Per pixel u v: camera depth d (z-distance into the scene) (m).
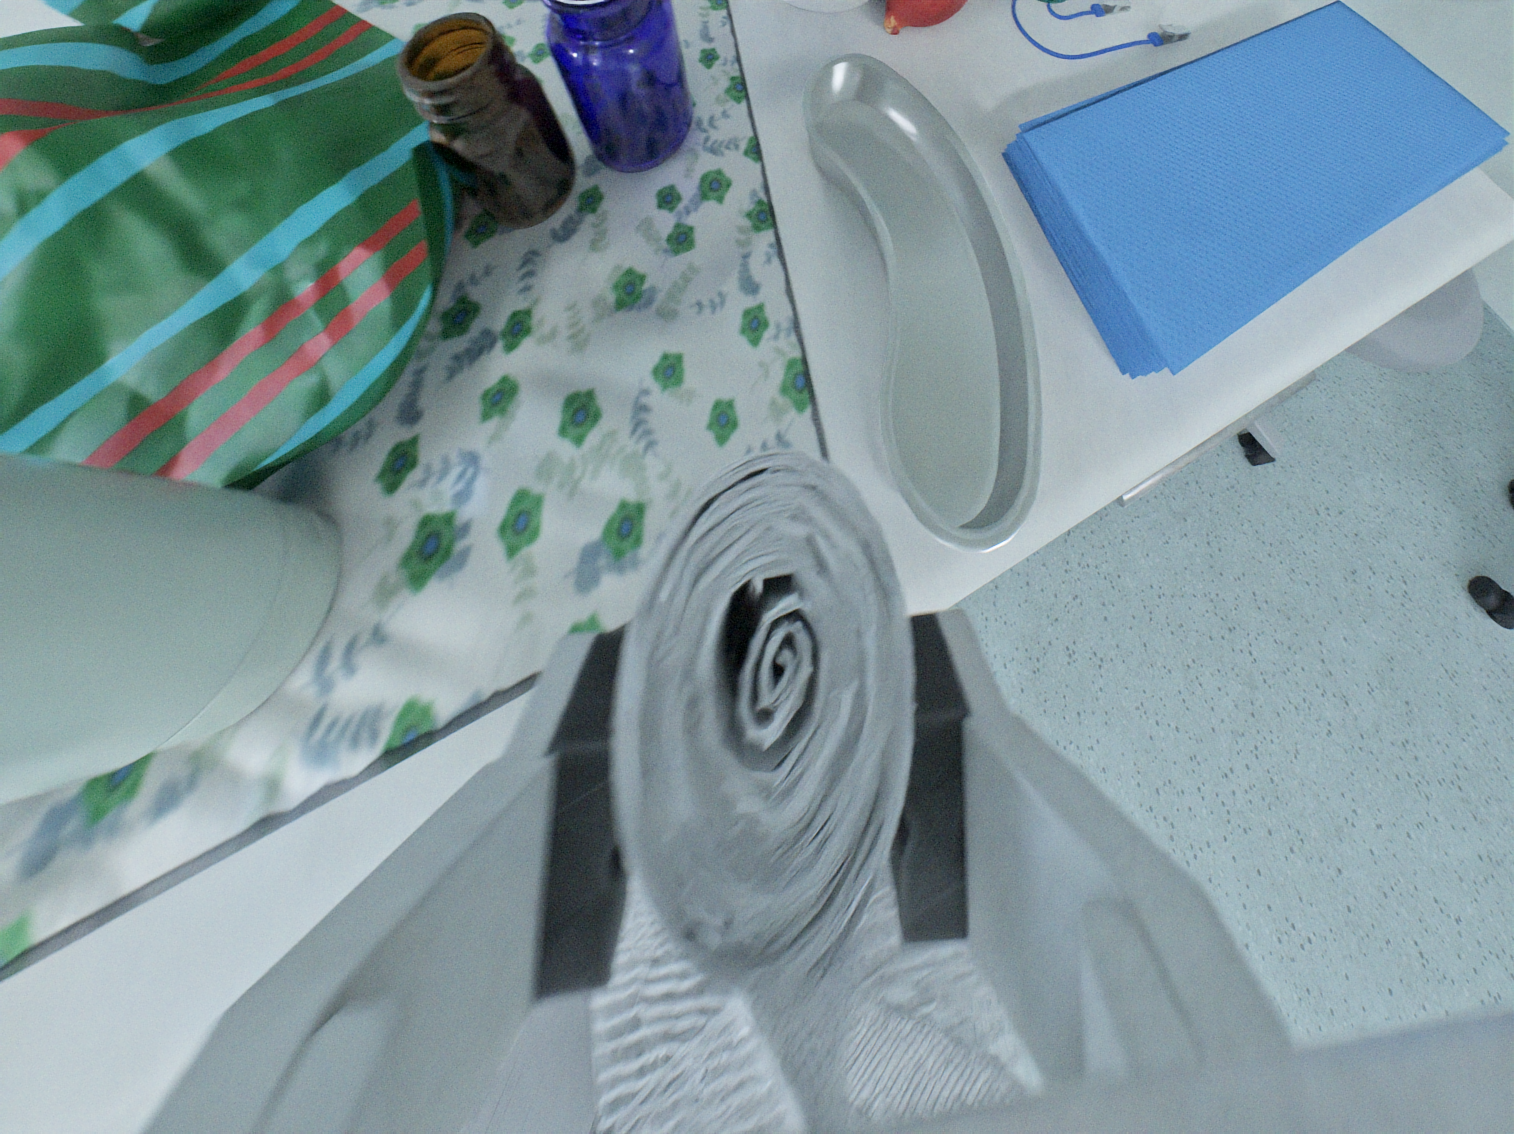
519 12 0.329
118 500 0.116
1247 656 0.830
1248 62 0.319
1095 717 0.773
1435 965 0.669
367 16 0.315
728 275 0.242
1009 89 0.331
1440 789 0.763
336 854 0.139
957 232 0.264
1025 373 0.200
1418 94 0.316
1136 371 0.225
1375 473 1.007
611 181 0.265
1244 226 0.247
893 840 0.058
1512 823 0.750
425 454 0.191
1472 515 0.980
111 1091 0.118
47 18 0.292
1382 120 0.300
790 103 0.307
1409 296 0.274
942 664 0.064
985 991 0.087
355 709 0.154
